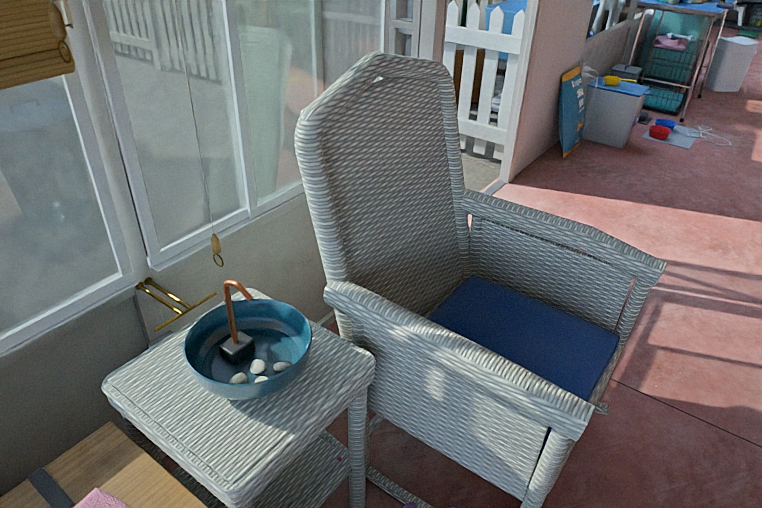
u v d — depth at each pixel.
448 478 1.522
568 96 3.238
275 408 1.018
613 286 1.419
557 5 2.785
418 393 1.194
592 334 1.391
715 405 1.758
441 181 1.496
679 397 1.786
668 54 4.660
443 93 1.435
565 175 3.203
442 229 1.537
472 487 1.500
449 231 1.569
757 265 2.455
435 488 1.495
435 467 1.551
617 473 1.543
